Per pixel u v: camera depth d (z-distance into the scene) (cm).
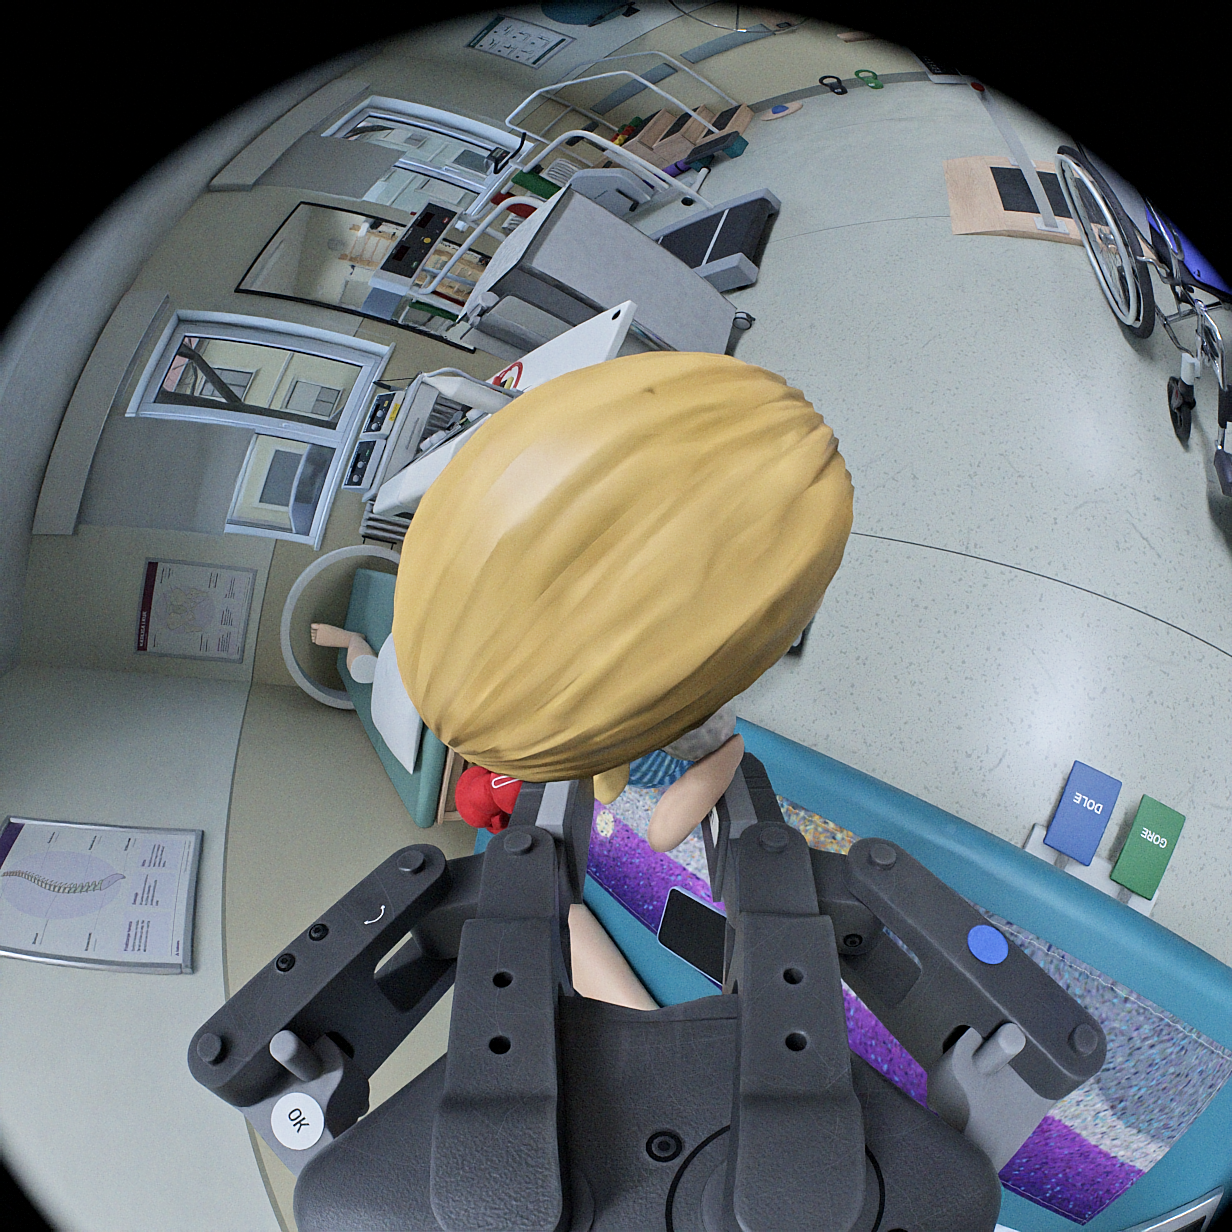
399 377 201.1
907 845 34.6
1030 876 26.8
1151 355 30.5
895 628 98.6
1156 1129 10.2
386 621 156.8
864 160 68.0
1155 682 52.6
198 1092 37.2
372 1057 6.1
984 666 82.9
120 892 59.5
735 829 8.7
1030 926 25.9
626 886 58.3
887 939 8.0
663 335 108.7
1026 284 51.1
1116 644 59.4
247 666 214.4
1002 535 77.4
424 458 63.1
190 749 128.3
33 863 43.2
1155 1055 13.9
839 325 101.0
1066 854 57.9
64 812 63.6
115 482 113.8
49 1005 25.3
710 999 5.6
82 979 36.1
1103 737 62.4
